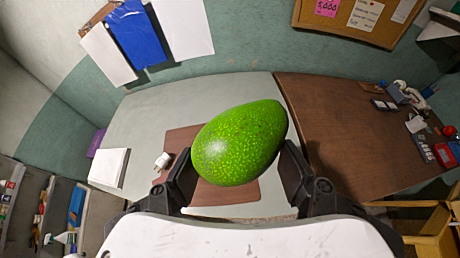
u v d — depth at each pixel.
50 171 0.578
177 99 0.517
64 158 0.727
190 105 0.476
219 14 0.301
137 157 0.418
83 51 0.375
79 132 0.903
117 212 0.946
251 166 0.062
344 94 0.318
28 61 0.282
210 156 0.068
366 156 0.195
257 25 0.313
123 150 0.422
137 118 0.531
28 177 0.381
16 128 0.319
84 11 0.216
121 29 0.301
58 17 0.186
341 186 0.199
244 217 0.252
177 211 0.073
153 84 0.631
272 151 0.064
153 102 0.557
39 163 0.490
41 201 0.443
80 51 0.370
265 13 0.265
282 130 0.068
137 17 0.272
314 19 0.212
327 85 0.364
